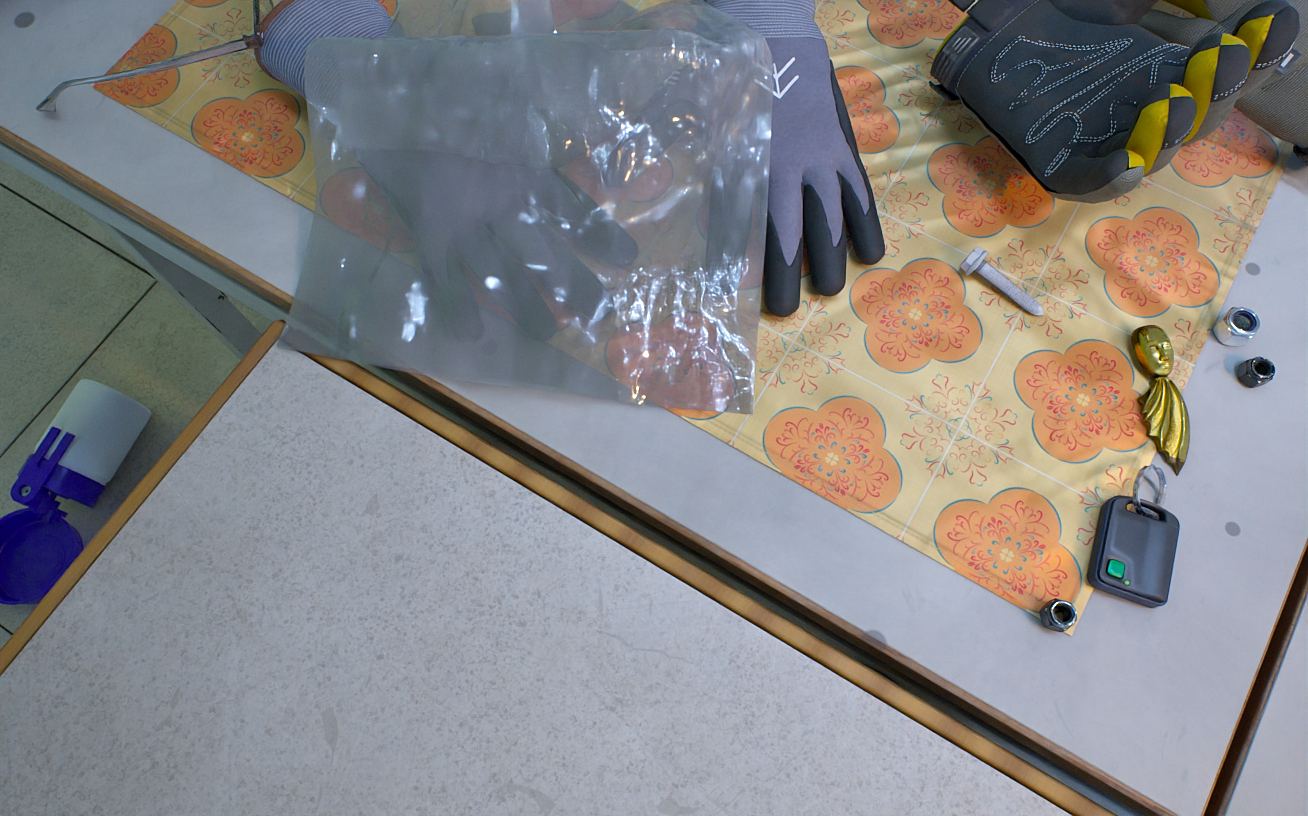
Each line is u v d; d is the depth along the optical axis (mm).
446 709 460
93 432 1219
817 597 477
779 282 518
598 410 513
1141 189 556
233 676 466
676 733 455
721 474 500
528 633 472
